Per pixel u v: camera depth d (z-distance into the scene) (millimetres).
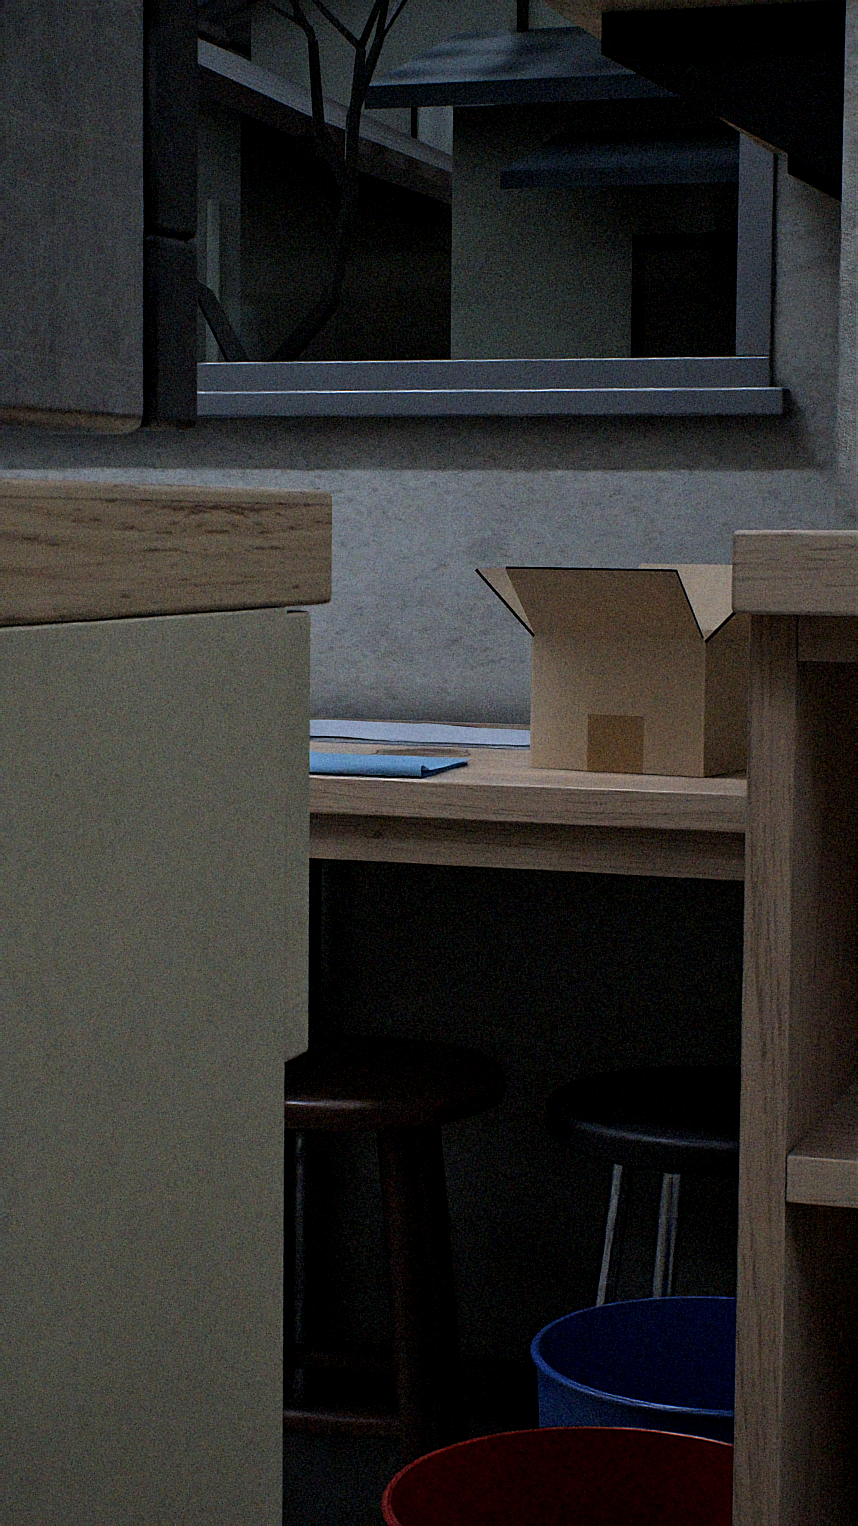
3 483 535
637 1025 2697
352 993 2794
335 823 2161
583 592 2147
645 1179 2706
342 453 2752
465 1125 2764
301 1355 2433
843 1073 1119
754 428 2613
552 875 2714
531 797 2074
